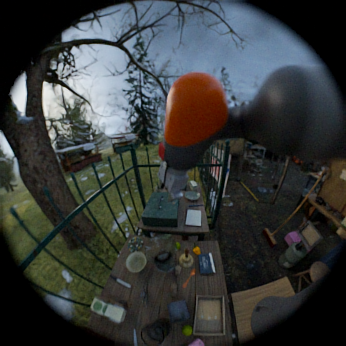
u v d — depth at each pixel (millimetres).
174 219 606
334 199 460
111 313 171
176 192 285
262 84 93
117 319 155
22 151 476
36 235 970
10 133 322
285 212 1526
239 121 189
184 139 181
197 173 3602
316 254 576
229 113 211
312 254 615
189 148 192
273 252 935
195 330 157
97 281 729
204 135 174
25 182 553
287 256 675
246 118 163
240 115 183
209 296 276
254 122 133
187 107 147
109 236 1373
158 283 361
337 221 336
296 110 58
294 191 2080
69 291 490
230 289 694
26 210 1477
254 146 5077
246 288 653
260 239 1189
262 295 240
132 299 275
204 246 548
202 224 646
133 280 364
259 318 135
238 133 207
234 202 2103
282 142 91
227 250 1161
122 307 205
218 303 249
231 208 1937
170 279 381
